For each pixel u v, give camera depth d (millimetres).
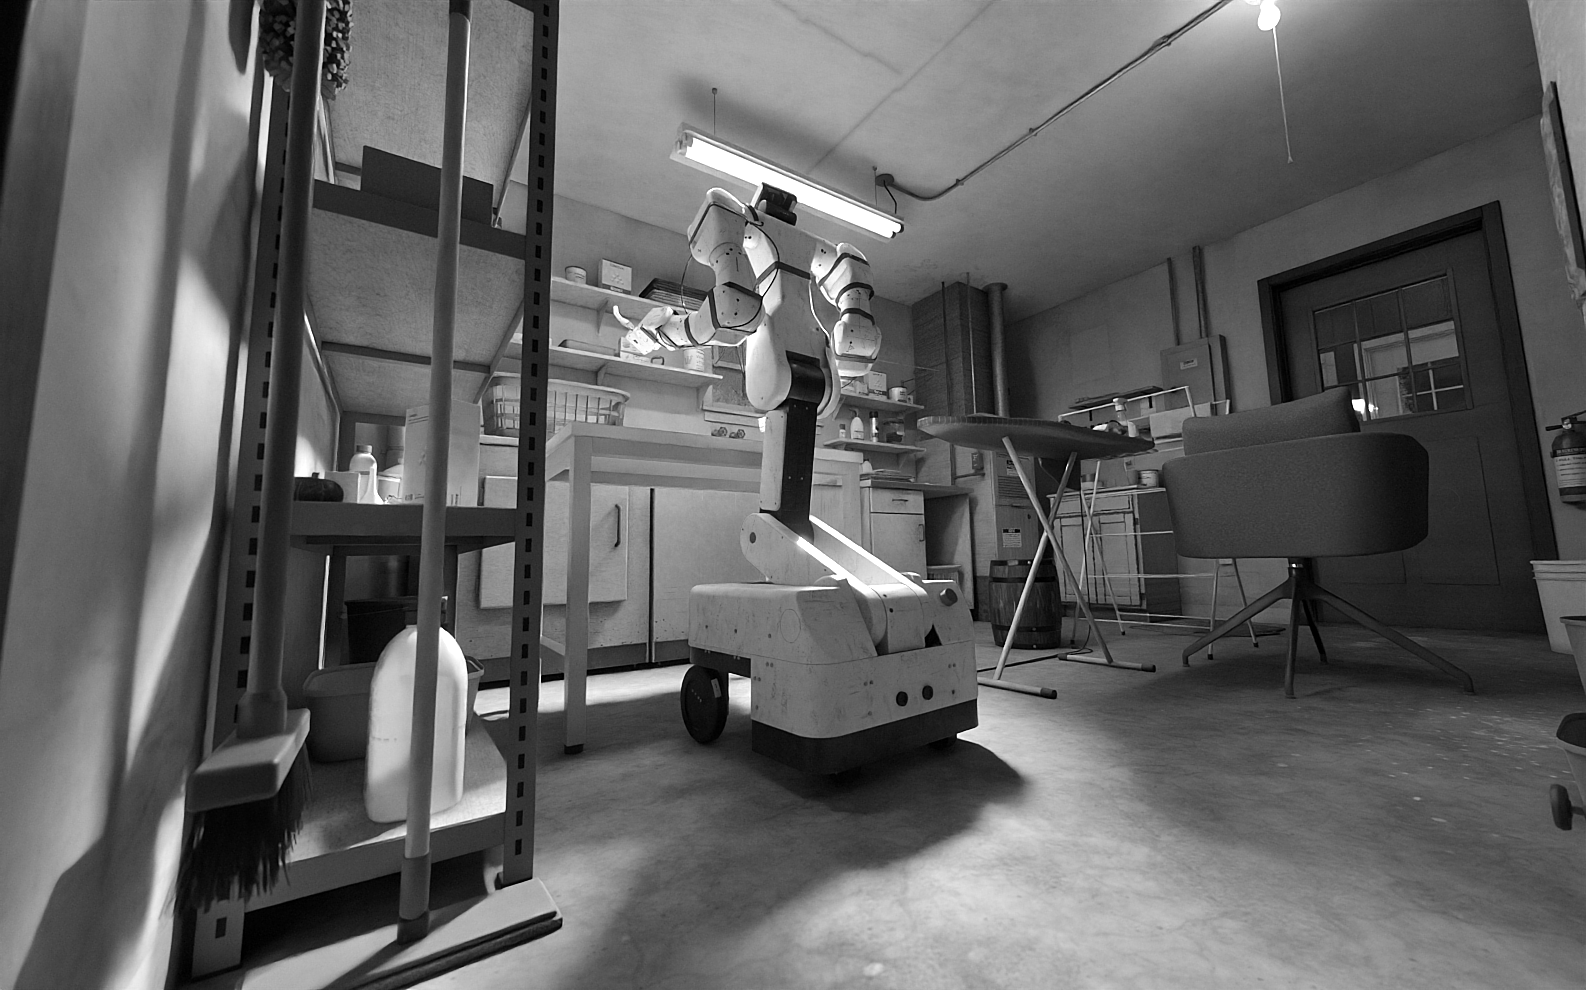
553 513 2271
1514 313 2800
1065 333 4717
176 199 509
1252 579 3613
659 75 2444
